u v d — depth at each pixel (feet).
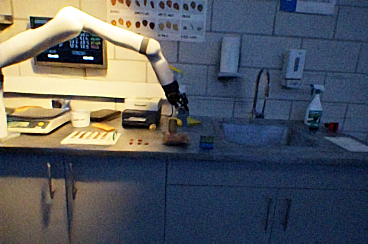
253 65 5.427
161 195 3.730
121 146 3.515
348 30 5.316
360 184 3.830
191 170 3.642
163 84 3.582
